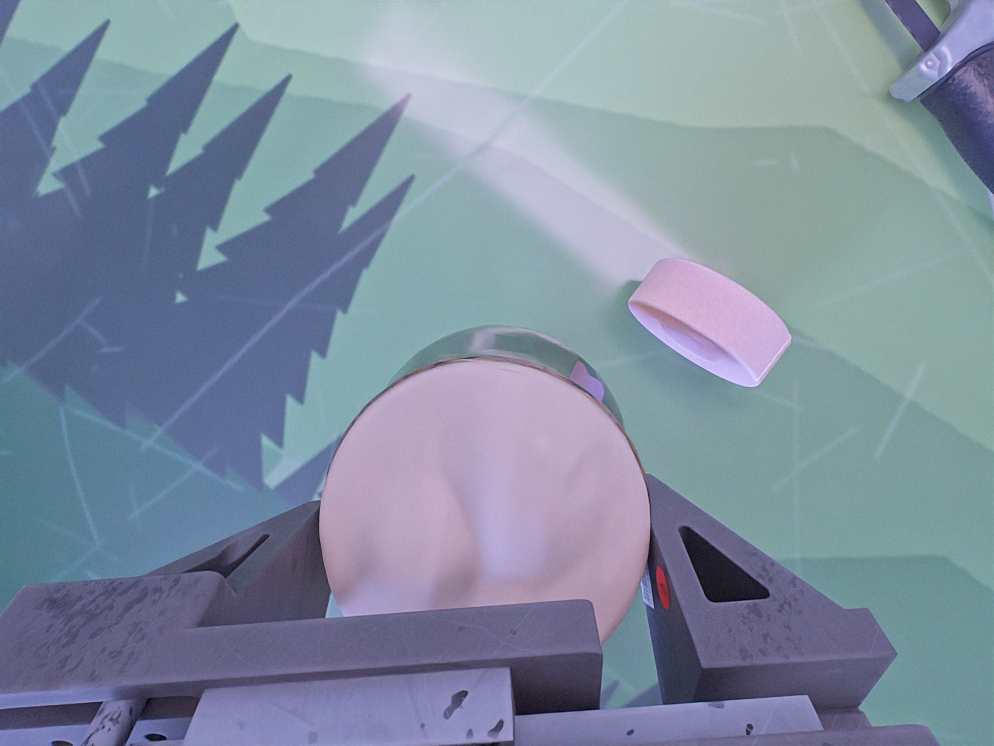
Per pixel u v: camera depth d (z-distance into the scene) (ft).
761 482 0.903
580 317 0.903
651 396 0.904
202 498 0.942
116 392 0.940
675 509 0.369
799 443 0.898
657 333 0.861
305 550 0.360
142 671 0.218
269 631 0.228
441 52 0.894
